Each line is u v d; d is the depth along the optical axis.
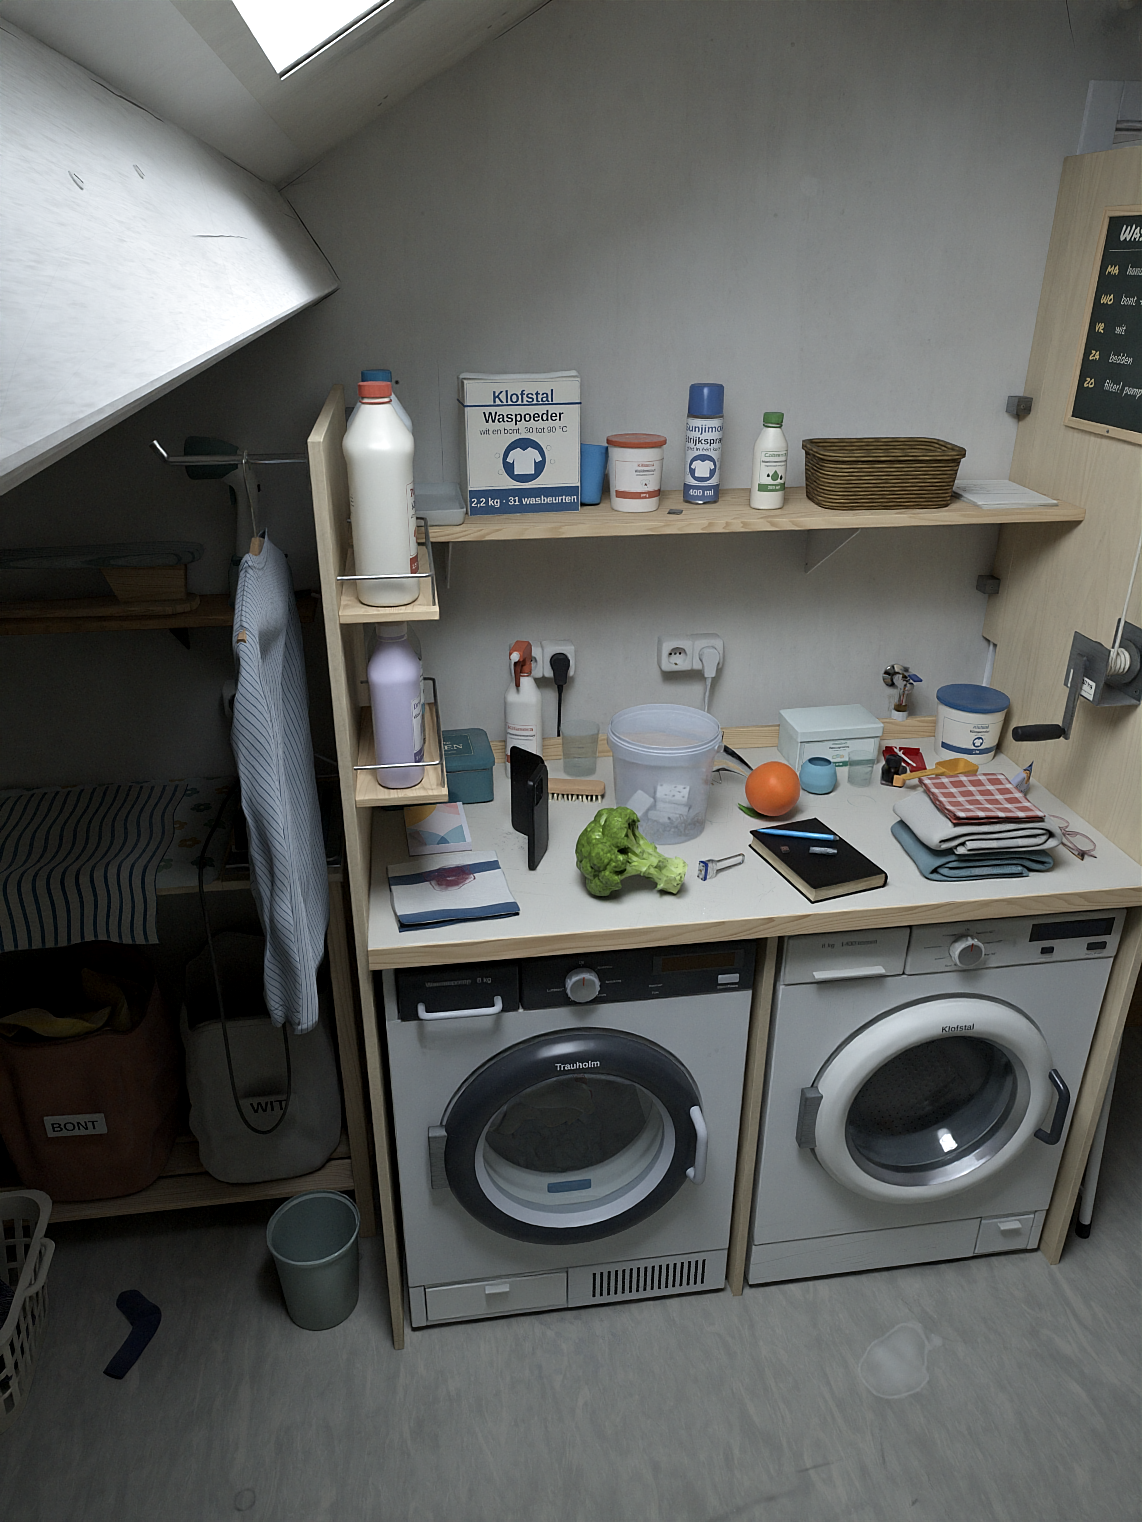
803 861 1.744
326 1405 1.877
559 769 2.126
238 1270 2.127
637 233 1.842
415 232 1.793
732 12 1.726
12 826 1.911
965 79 1.814
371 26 1.041
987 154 1.868
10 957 2.251
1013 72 1.820
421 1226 1.886
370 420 1.340
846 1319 2.030
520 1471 1.775
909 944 1.778
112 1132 2.022
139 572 1.875
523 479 1.812
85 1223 2.230
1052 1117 1.998
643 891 1.718
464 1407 1.874
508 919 1.645
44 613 1.857
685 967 1.725
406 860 1.806
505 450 1.786
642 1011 1.756
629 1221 1.887
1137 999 2.900
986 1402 1.883
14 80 0.471
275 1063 2.022
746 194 1.840
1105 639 1.851
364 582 1.407
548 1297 2.009
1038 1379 1.921
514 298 1.857
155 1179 2.137
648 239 1.848
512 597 2.080
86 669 2.021
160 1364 1.947
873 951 1.767
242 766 1.233
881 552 2.149
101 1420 1.853
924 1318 2.032
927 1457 1.796
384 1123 1.759
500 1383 1.914
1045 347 1.973
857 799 2.009
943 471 1.844
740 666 2.210
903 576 2.178
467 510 1.826
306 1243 2.084
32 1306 2.049
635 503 1.842
